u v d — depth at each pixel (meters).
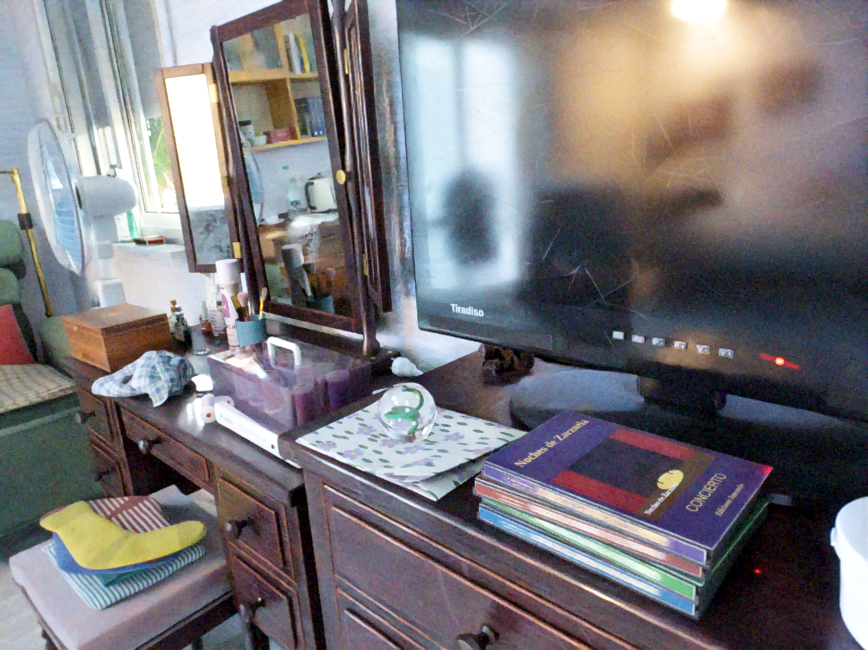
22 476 1.850
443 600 0.579
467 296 0.774
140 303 2.244
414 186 0.792
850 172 0.467
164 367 1.145
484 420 0.697
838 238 0.483
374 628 0.692
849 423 0.652
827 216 0.484
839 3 0.447
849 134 0.462
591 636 0.468
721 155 0.527
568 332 0.682
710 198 0.542
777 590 0.417
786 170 0.496
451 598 0.570
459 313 0.791
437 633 0.600
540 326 0.707
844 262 0.484
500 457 0.509
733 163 0.522
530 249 0.689
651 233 0.587
